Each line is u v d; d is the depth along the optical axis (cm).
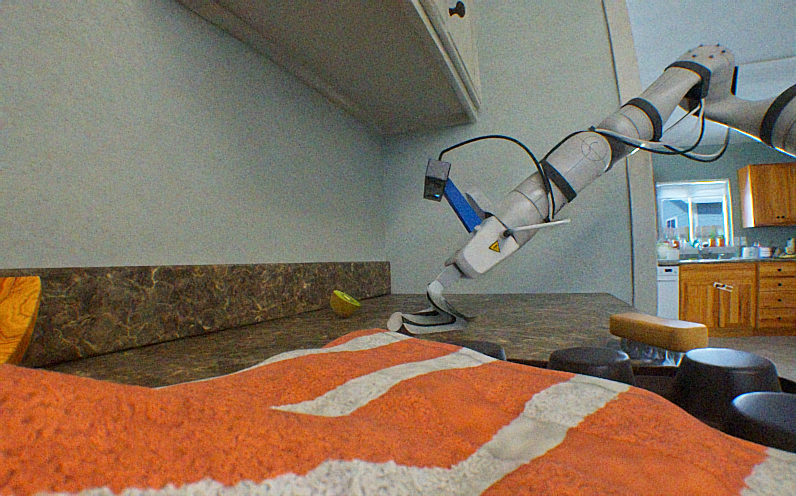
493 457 11.3
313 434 9.1
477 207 51.7
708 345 314.5
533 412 12.9
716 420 14.9
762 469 7.5
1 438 5.3
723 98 47.7
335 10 50.3
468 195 51.2
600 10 79.7
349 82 74.4
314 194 73.1
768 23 163.2
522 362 27.4
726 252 376.1
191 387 14.8
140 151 38.3
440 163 43.8
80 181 31.7
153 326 38.2
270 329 49.2
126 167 36.7
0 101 25.2
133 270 36.1
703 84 45.3
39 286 22.1
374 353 23.1
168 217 42.3
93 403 6.6
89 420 6.3
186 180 44.8
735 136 345.2
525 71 88.3
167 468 6.8
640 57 211.5
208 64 47.2
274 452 8.2
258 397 15.4
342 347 24.2
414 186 101.4
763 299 314.1
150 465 6.6
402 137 102.6
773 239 353.3
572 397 13.2
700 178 387.6
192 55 44.4
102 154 33.9
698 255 382.8
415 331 44.4
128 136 36.7
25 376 6.1
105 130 34.0
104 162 34.1
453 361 20.1
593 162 44.7
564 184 45.5
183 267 42.6
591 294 79.1
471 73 77.2
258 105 57.6
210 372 28.4
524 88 88.6
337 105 81.4
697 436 8.9
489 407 14.3
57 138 29.3
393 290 104.5
